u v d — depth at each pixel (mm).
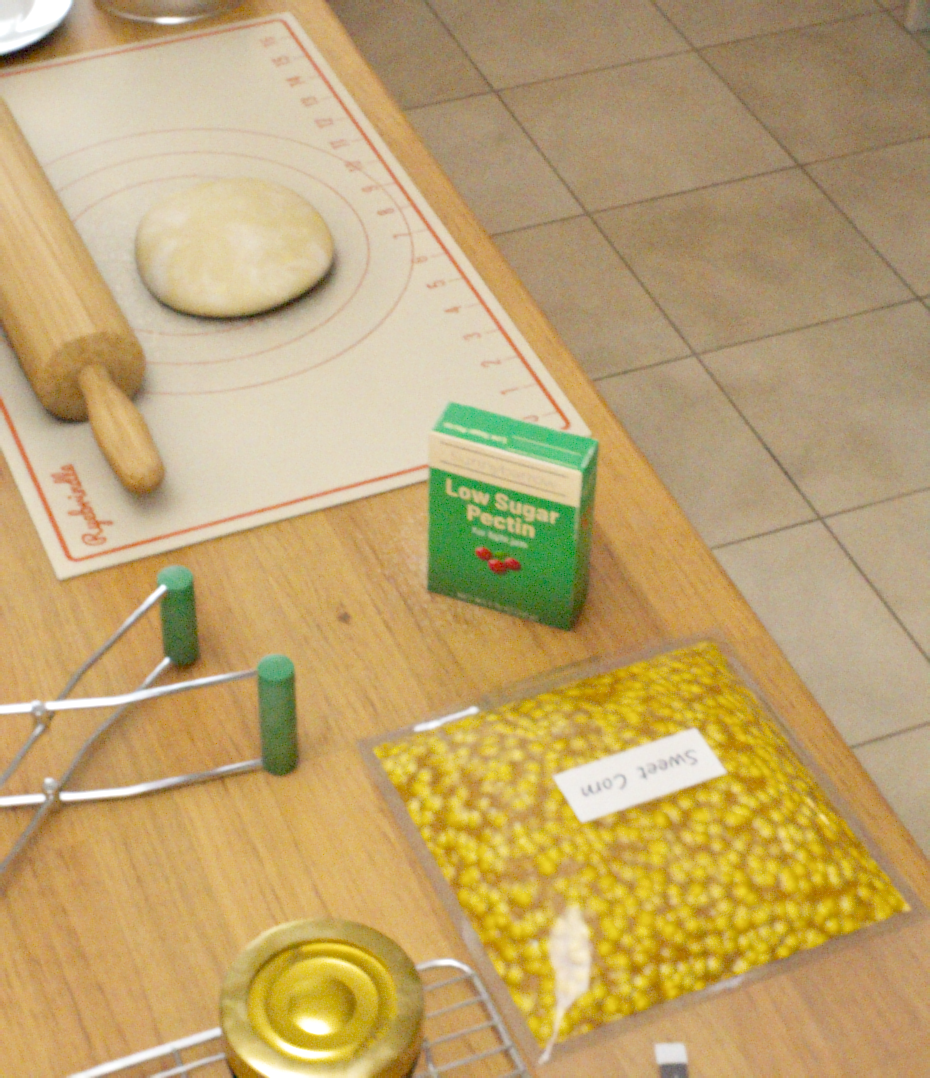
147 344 1251
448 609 1111
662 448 2580
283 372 1236
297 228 1279
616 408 2629
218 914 975
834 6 3293
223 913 975
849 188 2961
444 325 1269
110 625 1098
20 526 1147
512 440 1044
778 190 2954
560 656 1089
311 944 822
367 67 1465
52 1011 937
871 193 2954
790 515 2504
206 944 963
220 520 1149
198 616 1103
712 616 1111
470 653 1089
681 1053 921
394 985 810
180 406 1214
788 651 2353
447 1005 943
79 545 1135
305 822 1012
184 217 1281
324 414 1211
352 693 1069
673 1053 920
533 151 3007
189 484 1169
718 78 3146
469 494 1063
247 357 1245
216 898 981
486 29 3226
